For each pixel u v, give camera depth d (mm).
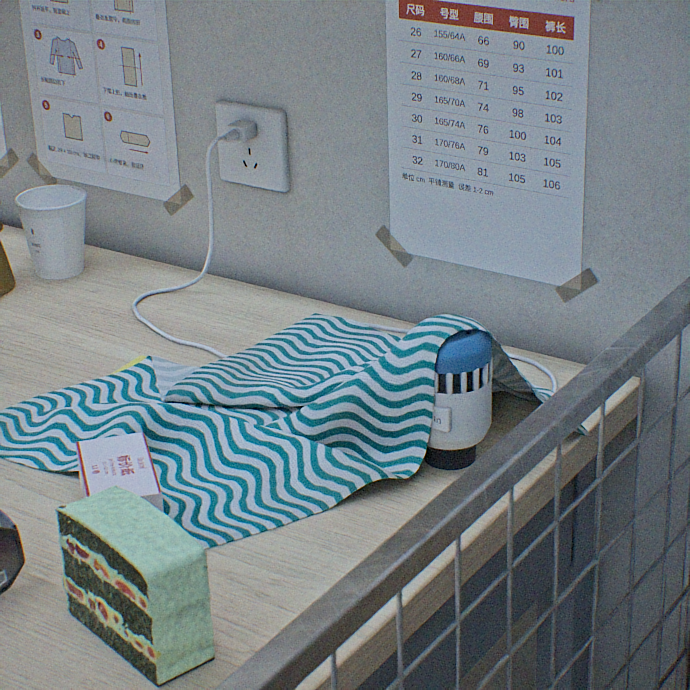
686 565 1457
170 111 1697
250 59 1611
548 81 1430
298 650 861
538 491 1321
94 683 1084
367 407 1316
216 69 1641
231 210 1703
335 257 1647
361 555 1217
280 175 1635
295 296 1669
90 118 1767
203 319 1623
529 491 1306
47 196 1752
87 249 1808
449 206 1542
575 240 1477
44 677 1092
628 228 1442
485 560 1262
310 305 1646
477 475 1024
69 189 1748
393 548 949
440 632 1301
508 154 1482
